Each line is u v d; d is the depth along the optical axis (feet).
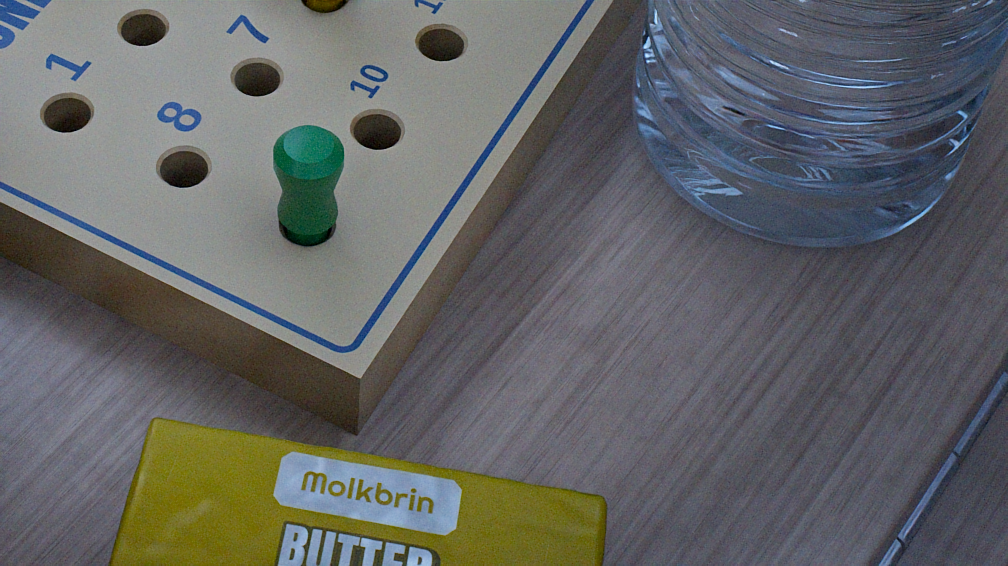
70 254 1.589
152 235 1.569
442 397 1.549
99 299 1.610
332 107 1.663
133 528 1.327
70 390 1.559
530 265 1.639
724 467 1.499
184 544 1.316
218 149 1.632
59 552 1.458
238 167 1.618
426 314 1.575
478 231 1.625
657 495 1.483
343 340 1.494
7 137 1.646
